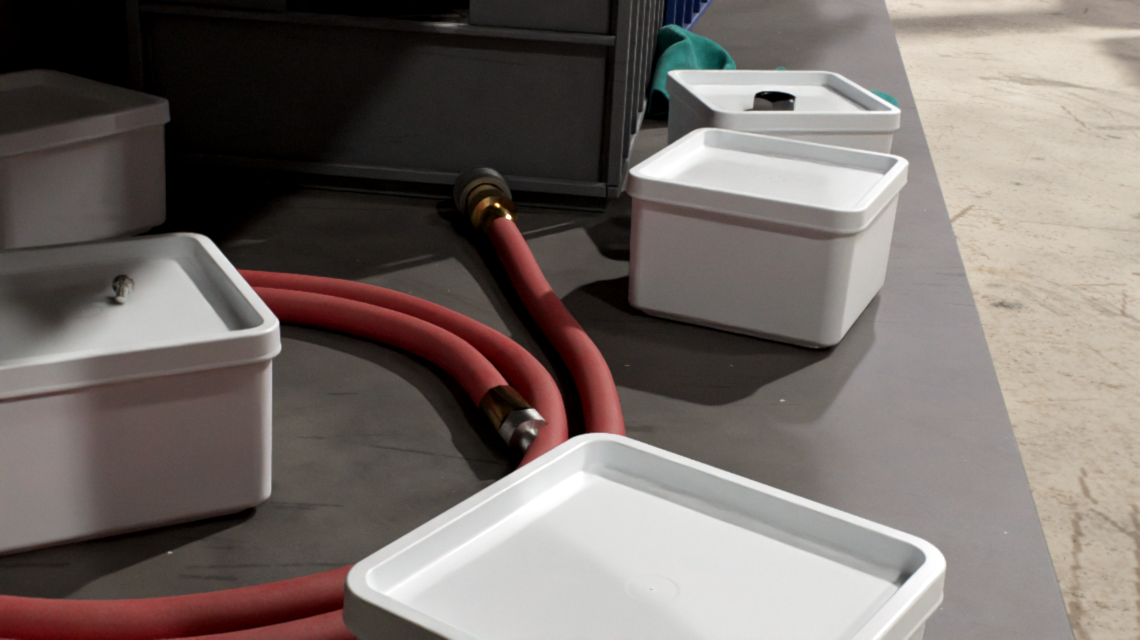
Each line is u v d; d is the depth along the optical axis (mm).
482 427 611
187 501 517
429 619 345
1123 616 838
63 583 486
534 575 380
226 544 514
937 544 539
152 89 903
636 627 359
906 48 2452
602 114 875
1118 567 890
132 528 513
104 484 501
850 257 687
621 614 364
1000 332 1248
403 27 863
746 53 1395
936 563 381
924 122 1957
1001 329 1255
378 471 570
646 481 433
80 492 498
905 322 750
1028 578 520
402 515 539
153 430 501
